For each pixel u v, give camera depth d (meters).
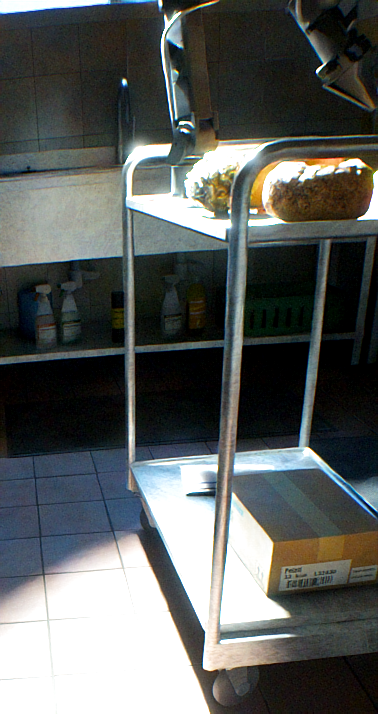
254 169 0.830
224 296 3.057
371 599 1.268
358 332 2.934
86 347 3.037
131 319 1.666
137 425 2.664
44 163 3.084
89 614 1.665
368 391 2.808
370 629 1.219
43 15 2.784
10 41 2.838
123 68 2.890
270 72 2.881
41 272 3.361
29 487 2.294
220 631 1.241
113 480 2.280
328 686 1.377
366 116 2.882
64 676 1.487
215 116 1.226
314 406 2.705
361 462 2.221
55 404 2.958
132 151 2.988
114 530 2.000
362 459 2.240
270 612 1.267
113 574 1.804
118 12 2.774
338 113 2.958
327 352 3.326
